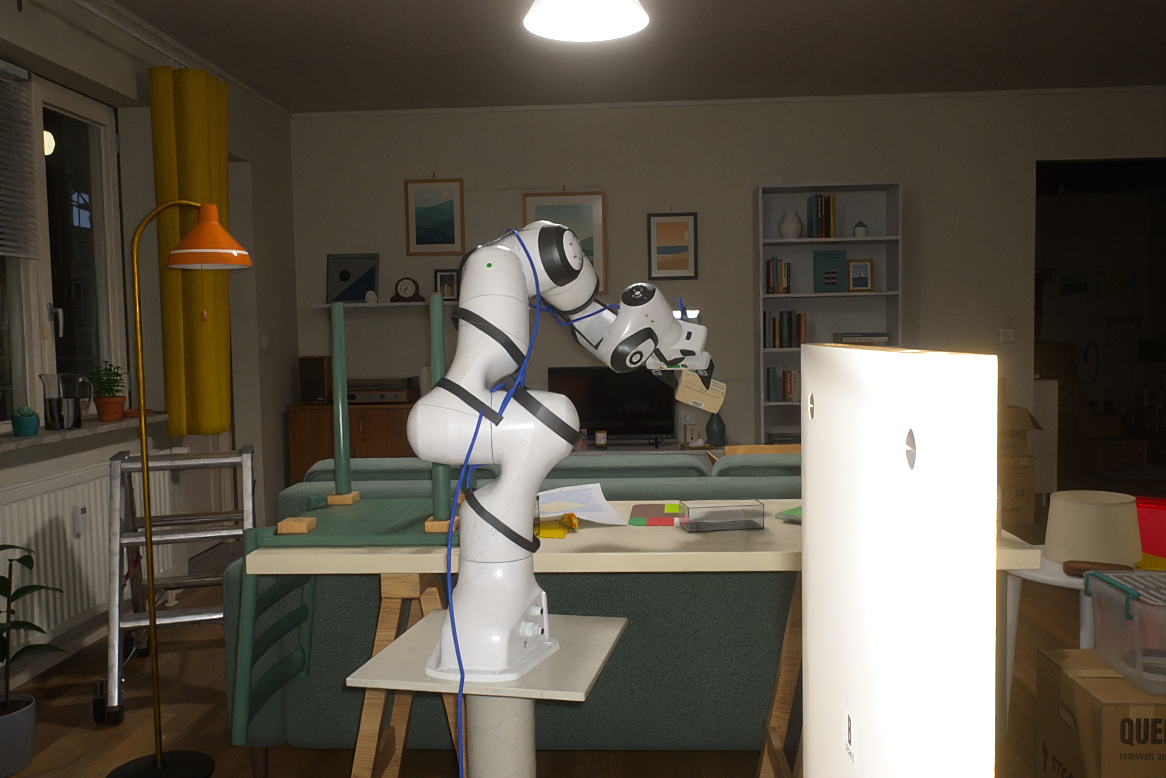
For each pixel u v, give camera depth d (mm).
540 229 1593
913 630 346
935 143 5763
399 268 5978
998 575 2257
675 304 5903
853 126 5781
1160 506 3000
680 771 2526
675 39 4578
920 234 5801
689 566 1712
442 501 1823
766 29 4451
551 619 1608
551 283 1604
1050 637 3535
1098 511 2538
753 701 2301
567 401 1441
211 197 4148
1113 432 7634
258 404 5414
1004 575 2267
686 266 5870
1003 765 2524
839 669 474
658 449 5611
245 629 1831
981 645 316
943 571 315
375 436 5621
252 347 5396
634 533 1876
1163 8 4261
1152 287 10400
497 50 4701
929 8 4199
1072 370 8465
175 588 3479
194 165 4090
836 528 476
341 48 4618
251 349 5397
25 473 3318
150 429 4179
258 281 5415
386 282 5988
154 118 4055
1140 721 1945
